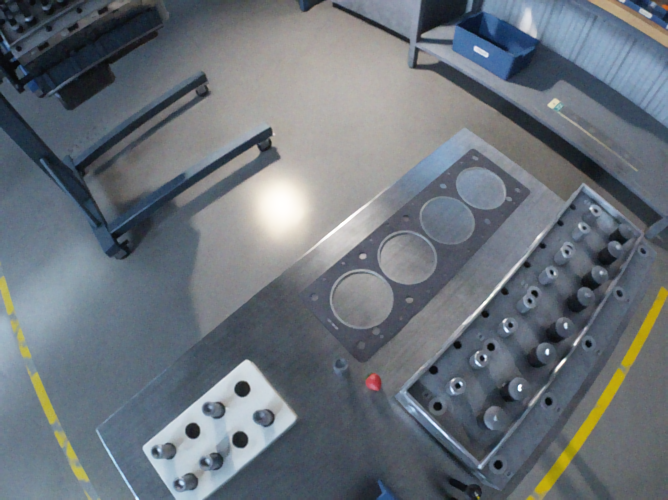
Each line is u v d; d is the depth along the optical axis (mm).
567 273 526
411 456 501
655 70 1581
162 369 1386
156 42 2465
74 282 1567
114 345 1430
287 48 2306
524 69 1881
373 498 475
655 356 1335
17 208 1793
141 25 1158
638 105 1788
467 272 629
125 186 1815
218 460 463
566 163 1815
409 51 2073
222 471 465
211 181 1801
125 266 1599
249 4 2646
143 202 1570
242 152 1744
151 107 1870
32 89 2149
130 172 1858
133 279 1569
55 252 1646
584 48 1842
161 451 443
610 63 1774
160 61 2333
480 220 674
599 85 1841
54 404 1307
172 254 1621
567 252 518
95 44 1077
